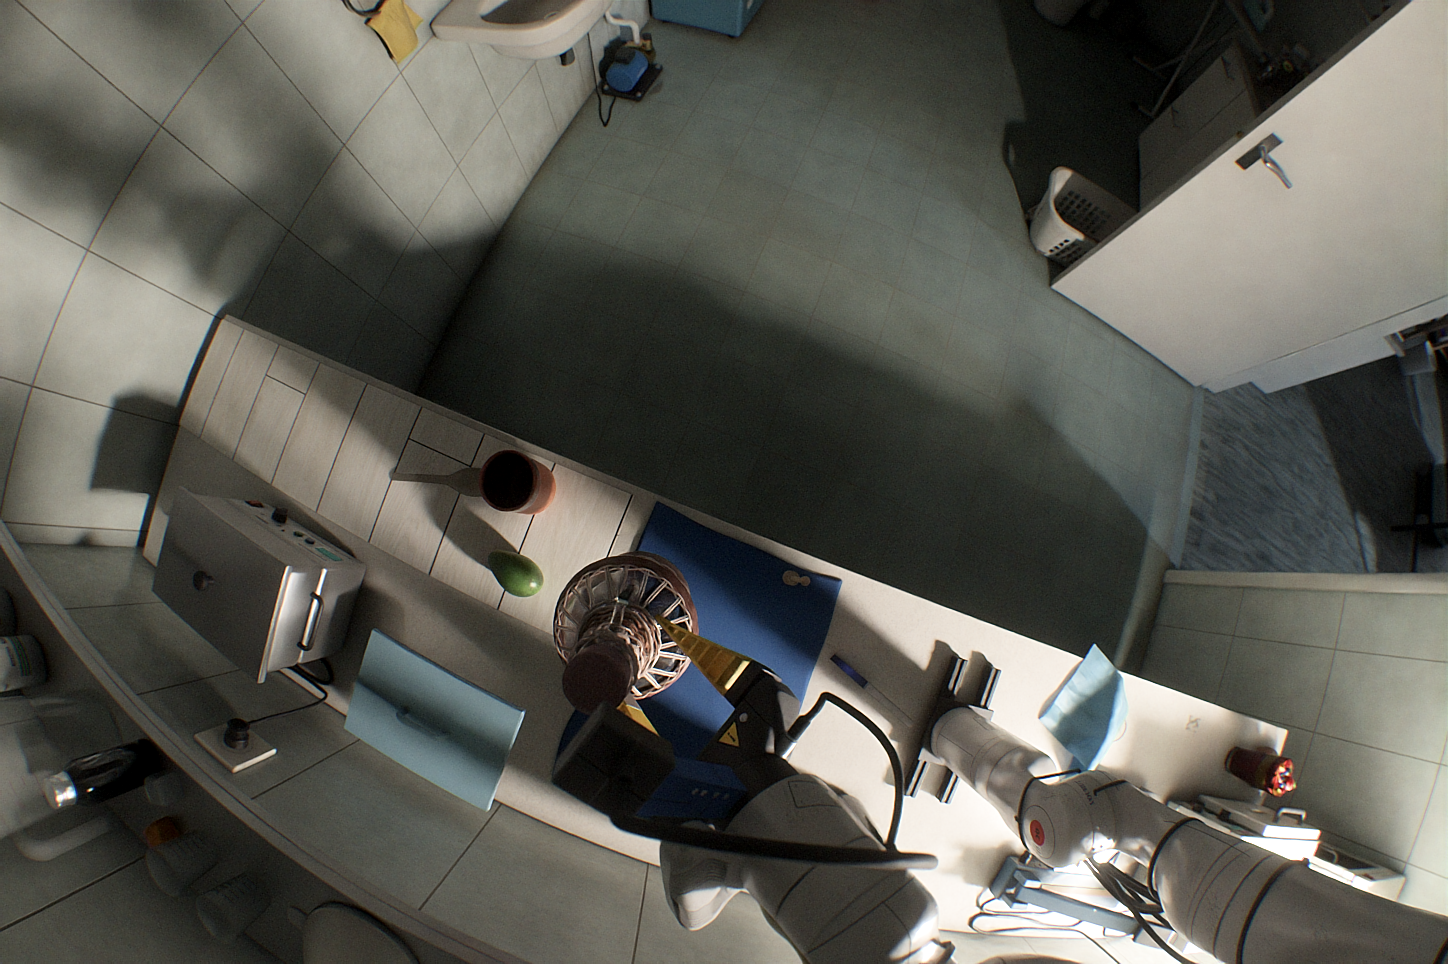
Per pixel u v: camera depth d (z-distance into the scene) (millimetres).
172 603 500
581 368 1662
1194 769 700
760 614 722
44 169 308
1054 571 1623
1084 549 1635
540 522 728
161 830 242
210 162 602
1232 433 1717
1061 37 1984
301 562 561
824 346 1692
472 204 1488
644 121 1792
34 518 457
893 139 1814
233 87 561
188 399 734
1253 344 1310
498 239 1715
